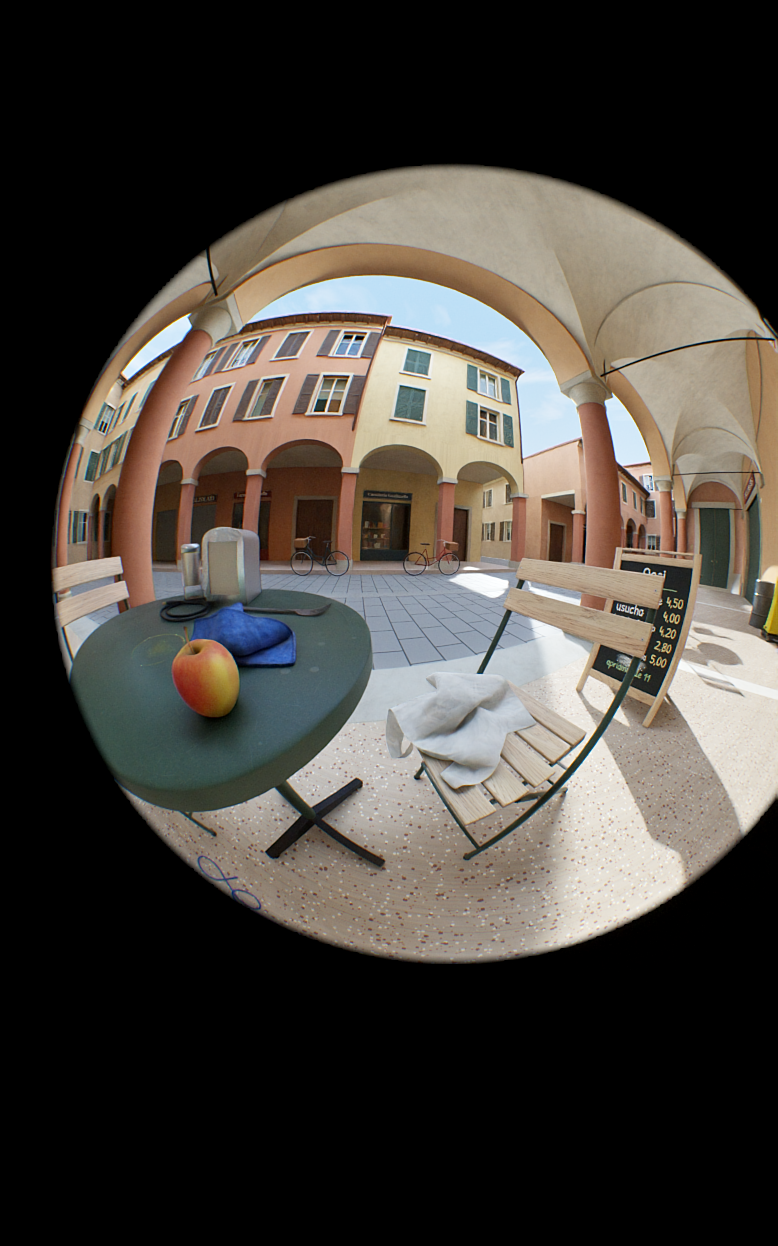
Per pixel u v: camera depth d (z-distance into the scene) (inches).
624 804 9.34
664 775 9.98
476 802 7.85
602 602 68.13
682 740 14.20
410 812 14.63
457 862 7.01
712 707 15.75
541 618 19.19
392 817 13.34
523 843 8.94
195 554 9.33
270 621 7.28
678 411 73.77
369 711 35.27
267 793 9.49
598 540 68.73
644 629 10.73
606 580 15.03
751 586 66.78
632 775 13.81
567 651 63.49
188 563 8.62
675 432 92.84
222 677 2.87
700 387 38.79
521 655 63.30
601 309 31.27
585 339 46.97
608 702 34.50
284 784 8.04
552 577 20.13
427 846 9.36
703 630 54.54
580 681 41.84
